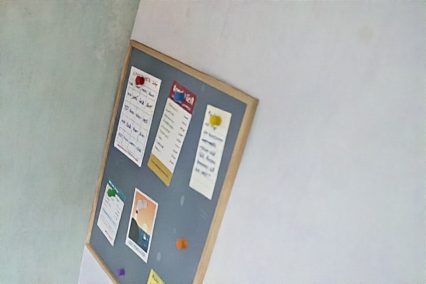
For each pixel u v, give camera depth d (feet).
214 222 3.155
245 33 3.089
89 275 4.658
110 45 4.133
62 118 4.127
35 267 4.500
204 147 3.298
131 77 4.092
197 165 3.346
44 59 3.836
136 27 4.147
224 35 3.246
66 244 4.618
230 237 3.111
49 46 3.819
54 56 3.877
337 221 2.486
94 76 4.157
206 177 3.266
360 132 2.406
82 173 4.442
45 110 4.007
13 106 3.825
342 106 2.498
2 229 4.153
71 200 4.476
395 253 2.206
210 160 3.243
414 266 2.119
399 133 2.231
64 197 4.421
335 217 2.498
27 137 3.998
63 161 4.283
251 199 2.983
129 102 4.094
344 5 2.500
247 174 3.020
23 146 4.005
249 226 2.984
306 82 2.691
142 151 3.891
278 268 2.782
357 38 2.434
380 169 2.305
